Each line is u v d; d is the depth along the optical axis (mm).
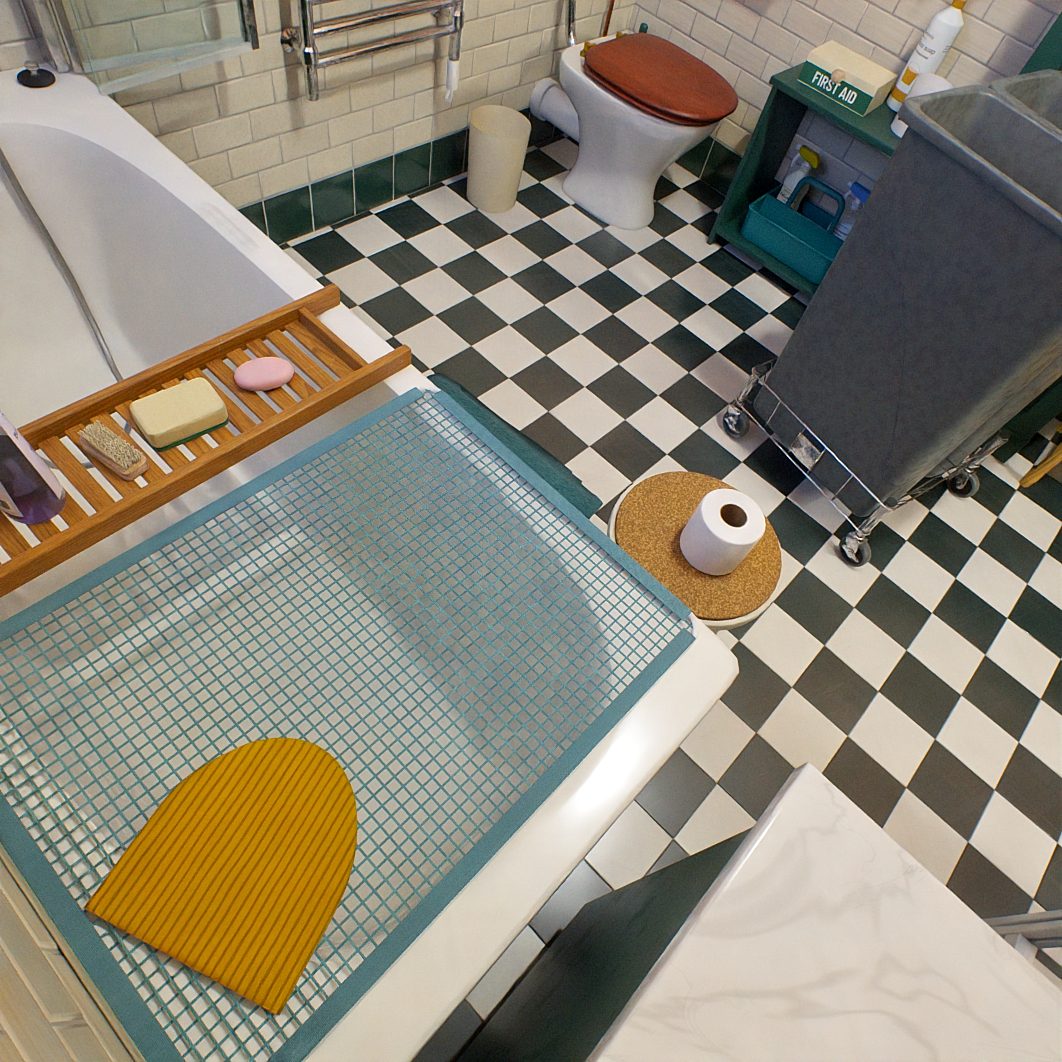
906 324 1424
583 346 2070
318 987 660
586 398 1959
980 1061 481
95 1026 601
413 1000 675
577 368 2016
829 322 1581
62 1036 534
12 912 615
